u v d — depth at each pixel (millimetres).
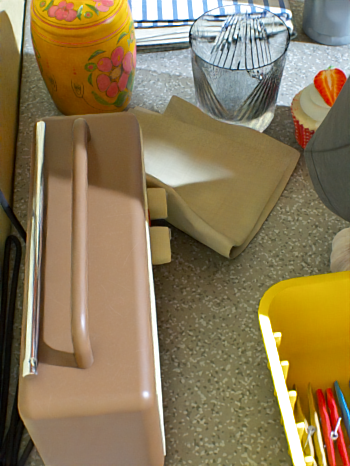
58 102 730
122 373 435
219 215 664
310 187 686
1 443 548
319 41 799
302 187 686
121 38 674
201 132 719
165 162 703
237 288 625
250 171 693
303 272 632
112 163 530
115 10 660
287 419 473
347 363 577
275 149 704
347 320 570
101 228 496
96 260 482
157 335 574
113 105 729
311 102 675
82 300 430
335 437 534
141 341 448
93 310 460
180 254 646
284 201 677
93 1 656
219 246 608
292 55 792
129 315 457
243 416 559
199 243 653
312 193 682
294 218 666
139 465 501
